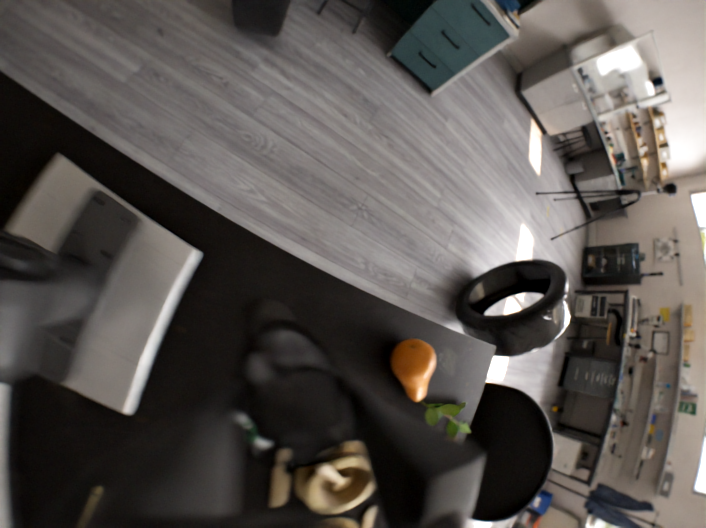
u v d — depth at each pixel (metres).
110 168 0.149
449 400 0.415
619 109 1.946
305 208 0.994
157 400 0.161
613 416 1.883
